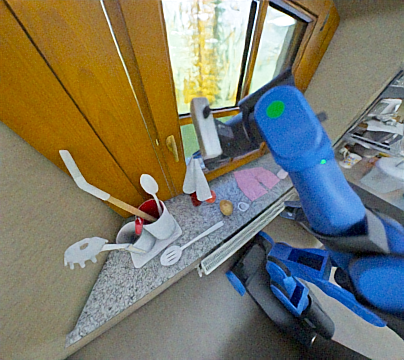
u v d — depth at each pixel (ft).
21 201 0.704
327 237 0.479
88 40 0.610
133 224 1.327
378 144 2.205
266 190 2.234
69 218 1.000
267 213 2.737
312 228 0.616
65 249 0.955
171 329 2.509
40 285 0.773
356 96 1.912
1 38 0.464
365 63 1.649
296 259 1.893
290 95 0.431
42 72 0.590
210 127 0.498
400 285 0.303
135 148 1.174
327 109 2.237
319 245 3.842
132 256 1.388
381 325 0.915
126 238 1.310
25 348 0.661
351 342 2.272
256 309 2.759
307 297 2.241
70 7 0.514
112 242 1.509
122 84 0.815
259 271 2.966
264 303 2.507
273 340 2.372
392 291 0.317
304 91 2.230
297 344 2.311
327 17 1.280
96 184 1.177
